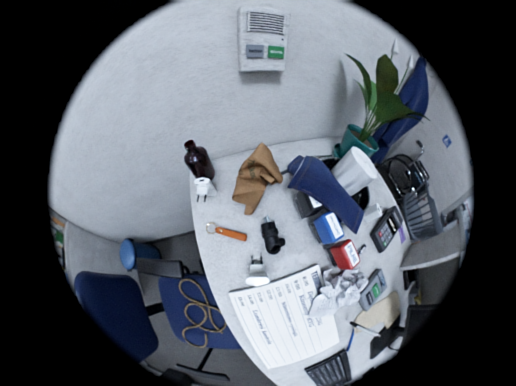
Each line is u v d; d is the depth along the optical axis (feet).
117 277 0.518
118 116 0.365
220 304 0.634
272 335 0.475
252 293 0.665
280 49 0.414
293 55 0.519
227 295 0.679
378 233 0.810
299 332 0.477
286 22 0.205
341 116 1.245
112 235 1.499
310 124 1.275
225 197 1.059
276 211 1.011
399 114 0.417
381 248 0.748
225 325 0.991
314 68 0.636
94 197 0.611
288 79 0.728
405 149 3.025
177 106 0.636
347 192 0.960
